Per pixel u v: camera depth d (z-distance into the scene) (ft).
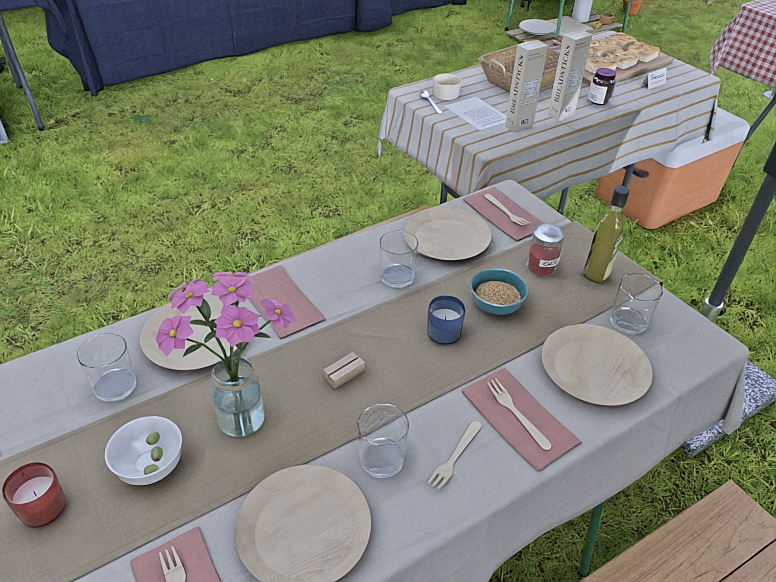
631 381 4.084
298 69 13.092
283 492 3.472
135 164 10.306
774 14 8.963
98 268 8.587
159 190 9.885
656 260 8.911
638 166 9.167
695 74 7.540
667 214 9.400
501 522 3.553
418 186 10.153
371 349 4.235
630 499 6.279
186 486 3.492
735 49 9.426
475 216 5.225
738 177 10.436
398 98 6.979
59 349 4.189
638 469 4.182
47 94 12.007
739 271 8.668
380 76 12.795
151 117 11.491
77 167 10.181
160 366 4.103
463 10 15.569
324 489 3.490
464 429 3.801
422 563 3.289
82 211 9.485
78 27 11.268
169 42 12.420
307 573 3.164
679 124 7.360
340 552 3.242
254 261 8.695
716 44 9.699
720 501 4.617
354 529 3.323
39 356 4.144
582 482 3.867
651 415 3.935
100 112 11.509
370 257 4.923
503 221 5.267
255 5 12.920
